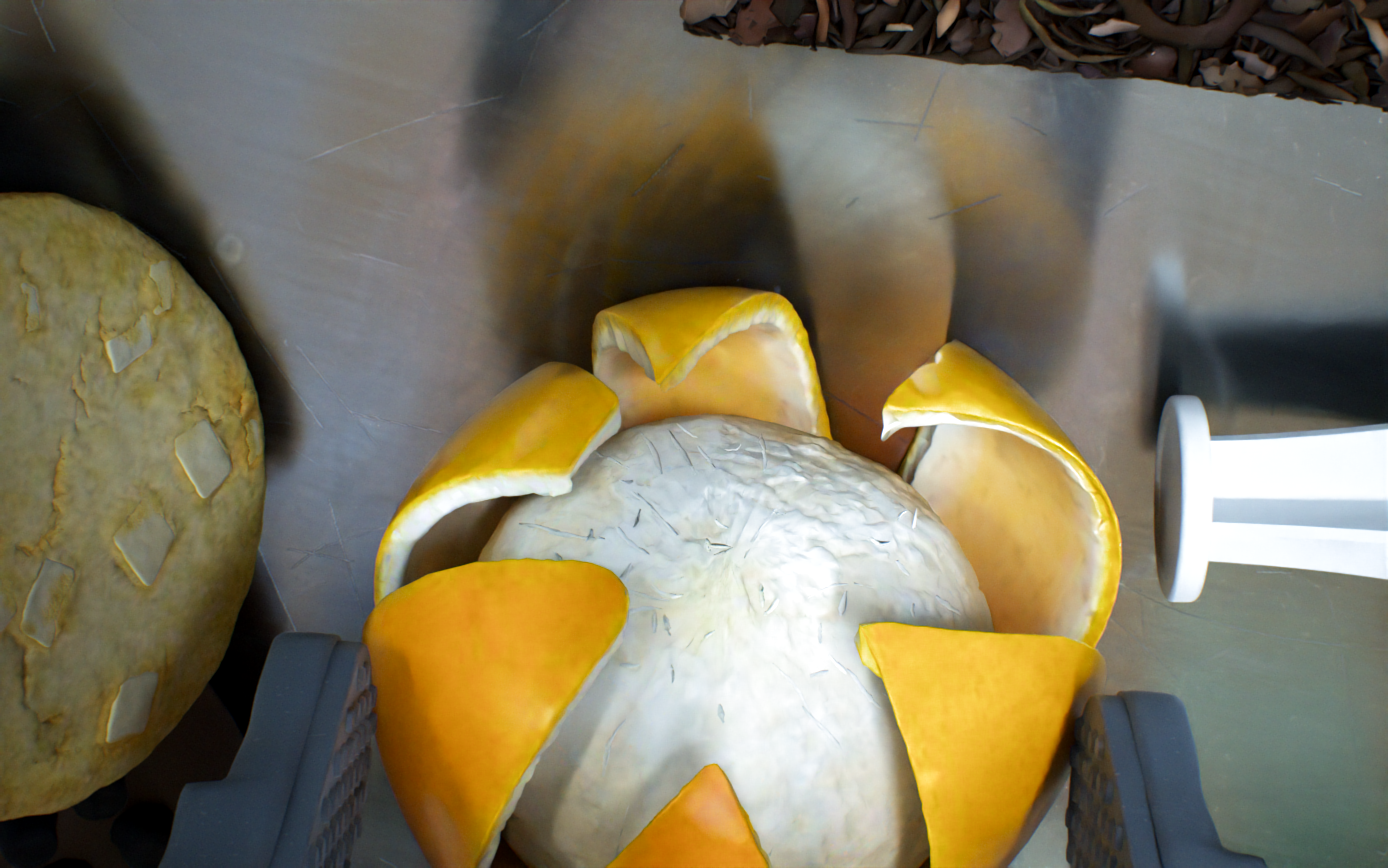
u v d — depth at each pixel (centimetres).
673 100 30.7
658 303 29.8
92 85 31.1
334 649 26.8
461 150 31.3
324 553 35.8
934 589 28.6
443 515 29.2
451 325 33.1
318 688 25.9
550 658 26.6
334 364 33.6
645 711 27.1
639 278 32.4
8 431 30.0
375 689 27.8
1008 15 27.3
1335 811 37.5
